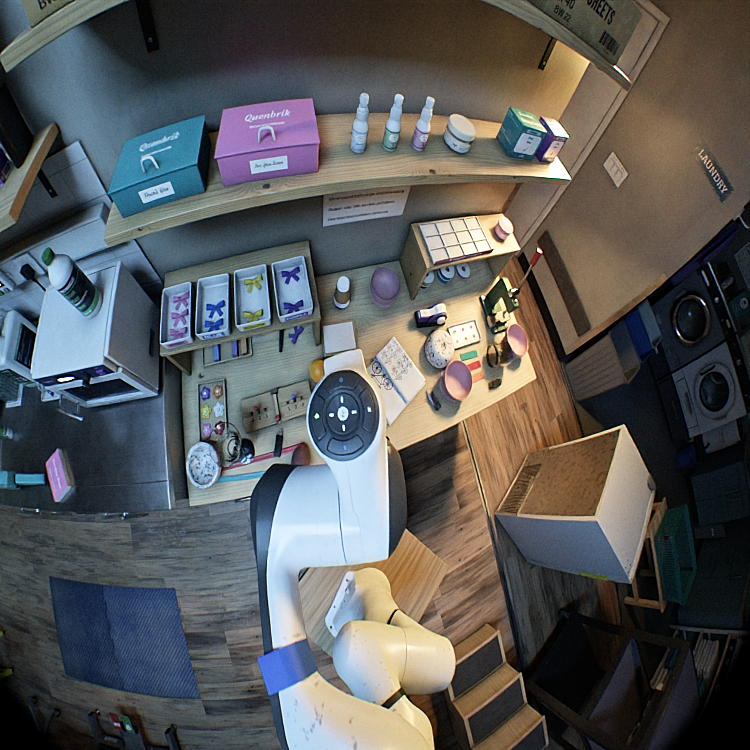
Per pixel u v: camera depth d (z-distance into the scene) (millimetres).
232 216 714
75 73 270
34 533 760
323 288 1059
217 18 349
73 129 334
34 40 115
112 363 479
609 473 833
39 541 758
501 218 1042
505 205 1088
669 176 920
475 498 1506
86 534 940
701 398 1468
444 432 1663
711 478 1260
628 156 1173
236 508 1291
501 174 602
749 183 434
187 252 743
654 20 716
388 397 917
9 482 327
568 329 1900
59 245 444
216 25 358
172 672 762
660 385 2039
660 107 870
